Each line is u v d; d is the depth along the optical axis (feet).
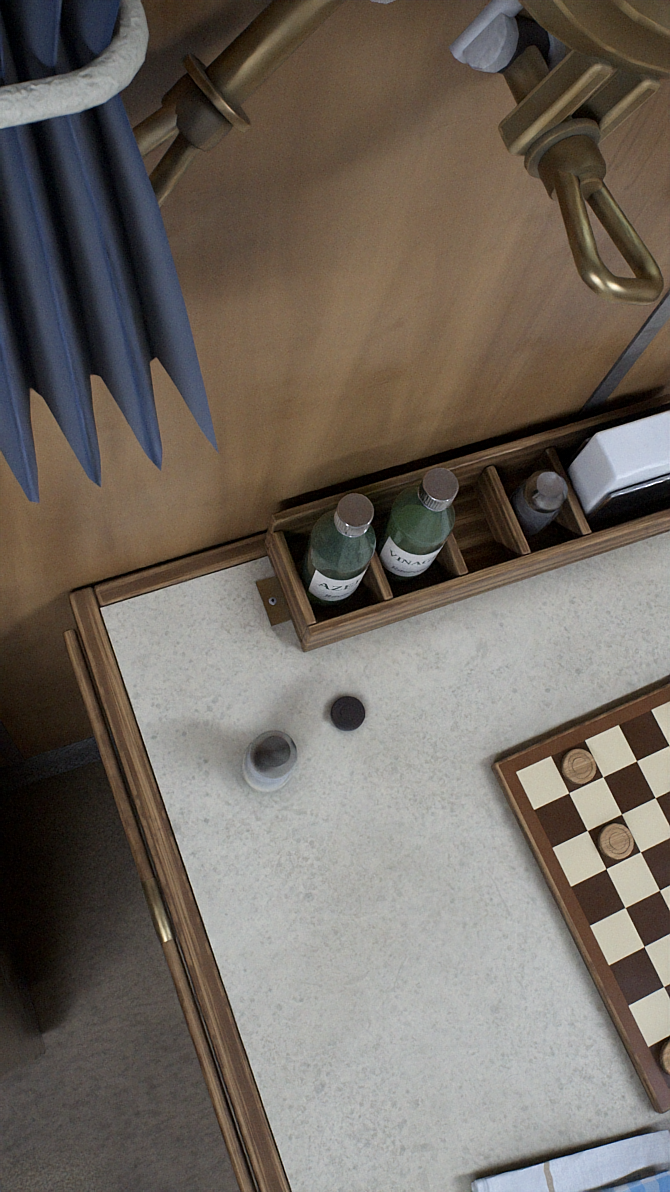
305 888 3.210
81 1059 5.275
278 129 1.794
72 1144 5.171
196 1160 5.218
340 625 3.254
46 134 1.148
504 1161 3.075
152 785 3.237
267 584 3.441
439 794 3.335
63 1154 5.155
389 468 3.420
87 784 5.629
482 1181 3.006
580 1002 3.219
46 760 5.470
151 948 5.452
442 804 3.328
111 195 1.313
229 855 3.209
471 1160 3.065
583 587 3.579
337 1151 3.029
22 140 1.028
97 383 2.326
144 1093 5.269
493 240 2.365
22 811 5.553
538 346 2.964
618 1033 3.194
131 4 0.974
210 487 3.053
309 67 1.688
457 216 2.226
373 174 1.996
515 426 3.470
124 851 5.561
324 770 3.311
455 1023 3.160
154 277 1.390
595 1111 3.142
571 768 3.336
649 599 3.597
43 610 3.480
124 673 3.316
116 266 1.247
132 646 3.341
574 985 3.230
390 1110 3.075
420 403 3.038
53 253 1.225
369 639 3.441
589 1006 3.219
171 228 1.933
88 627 3.342
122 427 2.546
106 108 1.091
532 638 3.509
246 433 2.816
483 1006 3.182
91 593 3.373
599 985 3.199
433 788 3.338
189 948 3.126
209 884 3.180
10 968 4.735
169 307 1.401
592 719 3.414
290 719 3.341
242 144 1.796
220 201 1.912
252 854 3.218
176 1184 5.180
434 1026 3.150
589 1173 3.064
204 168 1.818
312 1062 3.083
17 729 4.728
